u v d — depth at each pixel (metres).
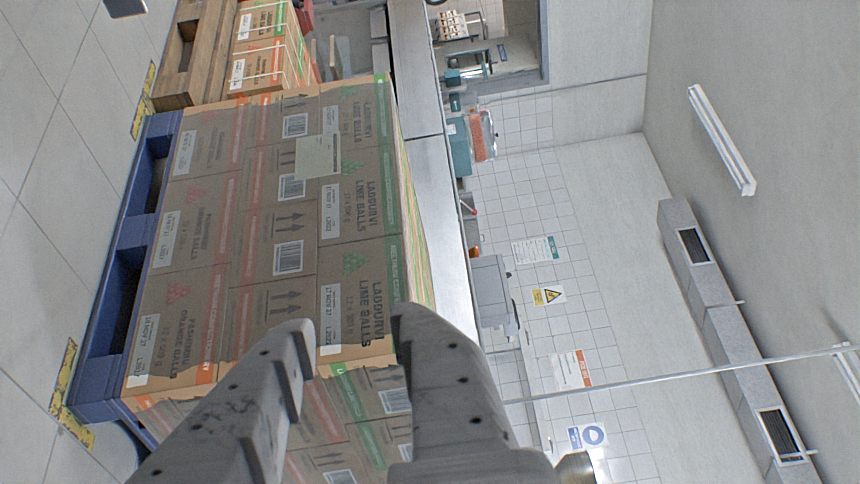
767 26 4.737
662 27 6.855
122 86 2.539
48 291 1.885
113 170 2.361
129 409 1.909
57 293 1.924
